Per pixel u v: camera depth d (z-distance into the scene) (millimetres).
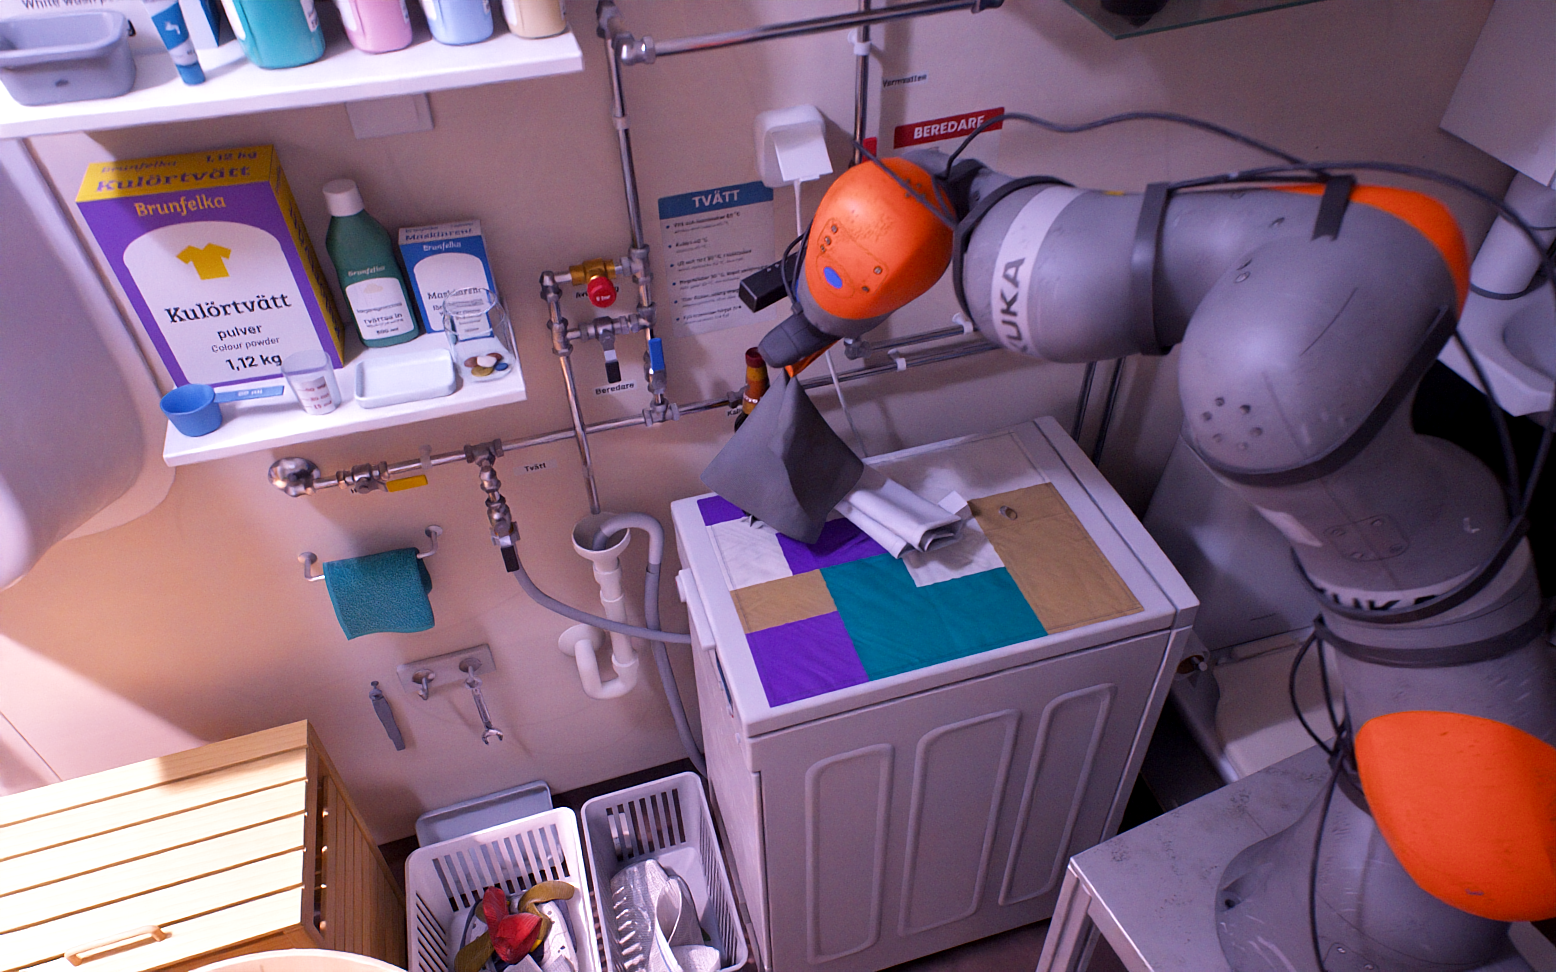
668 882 1909
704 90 1259
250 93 945
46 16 946
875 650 1351
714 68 1246
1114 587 1415
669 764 2153
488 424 1482
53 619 1499
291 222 1152
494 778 2018
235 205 1103
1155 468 1966
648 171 1304
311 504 1489
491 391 1215
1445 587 760
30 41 953
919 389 1669
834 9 1242
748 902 1792
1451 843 818
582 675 1796
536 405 1483
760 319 1493
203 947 1383
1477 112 1556
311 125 1167
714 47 1080
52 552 1429
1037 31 1332
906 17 1117
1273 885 1095
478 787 2022
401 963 1903
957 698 1381
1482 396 1704
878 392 1649
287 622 1619
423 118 1182
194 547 1483
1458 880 829
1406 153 1636
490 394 1212
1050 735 1512
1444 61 1545
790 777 1393
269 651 1647
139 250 1112
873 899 1695
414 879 1861
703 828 1961
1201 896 1197
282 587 1572
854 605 1405
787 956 1742
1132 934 1168
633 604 1810
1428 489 723
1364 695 837
